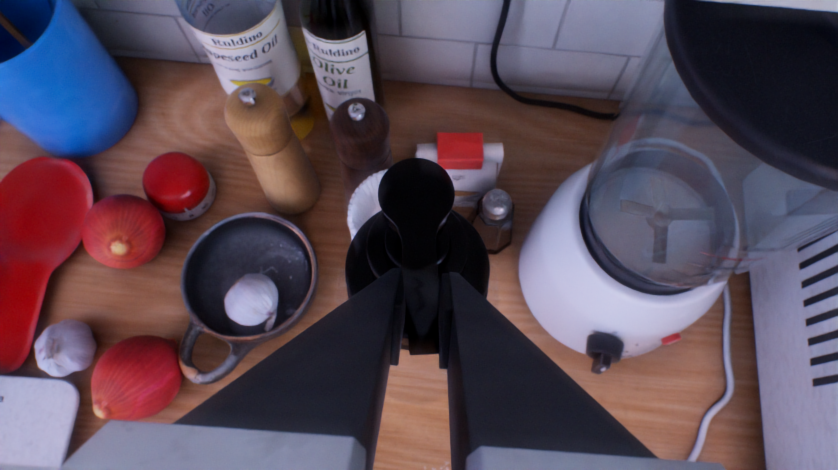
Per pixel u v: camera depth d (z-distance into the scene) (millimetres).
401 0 547
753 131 226
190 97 659
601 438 78
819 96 229
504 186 627
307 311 580
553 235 480
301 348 101
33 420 525
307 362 95
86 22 560
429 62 629
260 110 464
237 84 531
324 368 93
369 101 468
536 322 579
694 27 241
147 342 513
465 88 666
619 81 628
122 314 577
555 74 628
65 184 614
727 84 232
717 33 239
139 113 652
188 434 65
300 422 76
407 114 655
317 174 629
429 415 549
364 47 498
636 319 456
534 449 74
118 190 621
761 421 550
